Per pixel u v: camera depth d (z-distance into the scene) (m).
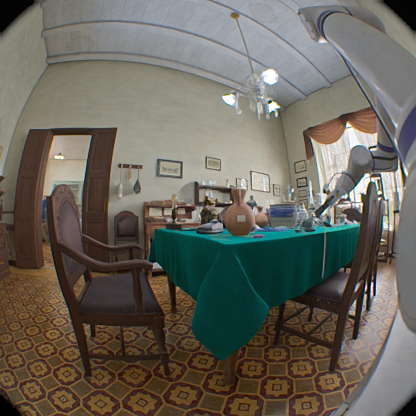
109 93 2.358
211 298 0.414
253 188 3.768
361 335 0.609
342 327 0.493
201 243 0.551
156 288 1.864
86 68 2.034
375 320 0.678
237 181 3.568
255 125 3.986
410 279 0.070
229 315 0.387
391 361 0.067
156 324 0.583
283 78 3.094
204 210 1.232
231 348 0.376
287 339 0.847
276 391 0.433
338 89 2.651
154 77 2.775
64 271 0.477
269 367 0.620
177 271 0.787
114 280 0.816
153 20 1.499
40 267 1.786
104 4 0.734
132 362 0.638
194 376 0.593
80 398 0.249
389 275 1.302
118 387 0.422
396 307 0.663
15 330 0.402
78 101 2.073
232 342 0.375
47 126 1.815
